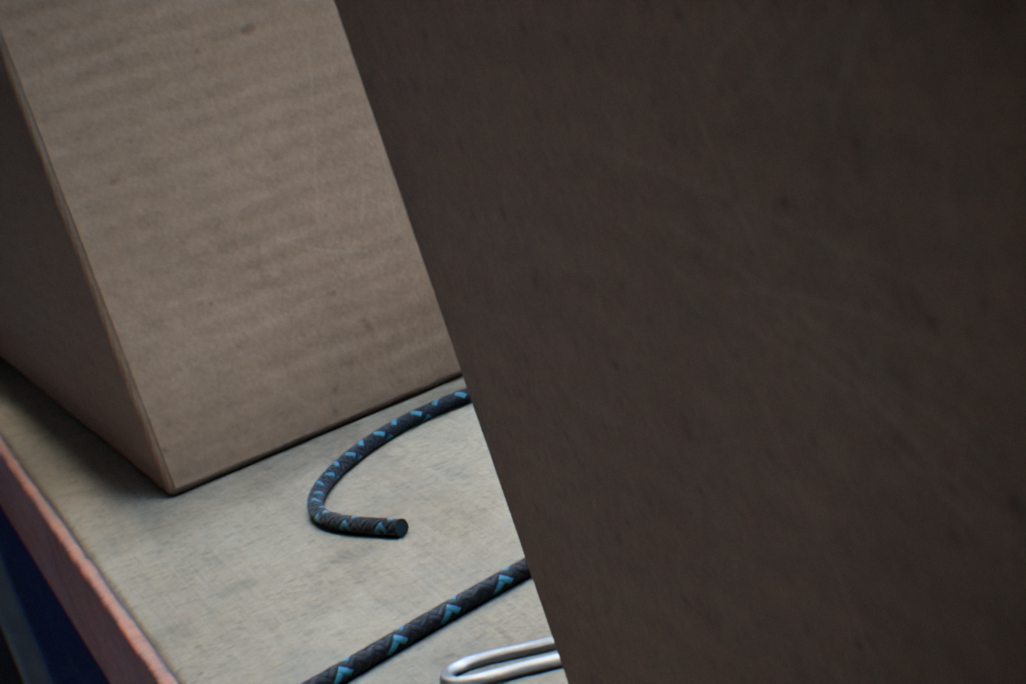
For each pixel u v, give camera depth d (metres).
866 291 0.205
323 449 0.675
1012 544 0.198
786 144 0.209
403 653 0.500
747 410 0.244
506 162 0.289
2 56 0.642
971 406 0.195
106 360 0.684
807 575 0.247
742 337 0.238
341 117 0.678
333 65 0.675
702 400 0.256
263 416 0.681
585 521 0.319
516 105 0.277
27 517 0.790
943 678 0.223
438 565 0.547
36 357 0.843
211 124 0.664
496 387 0.335
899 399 0.208
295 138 0.674
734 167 0.222
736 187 0.224
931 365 0.199
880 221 0.197
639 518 0.295
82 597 0.672
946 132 0.181
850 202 0.201
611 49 0.241
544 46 0.259
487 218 0.307
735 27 0.210
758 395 0.240
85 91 0.650
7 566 1.203
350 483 0.634
